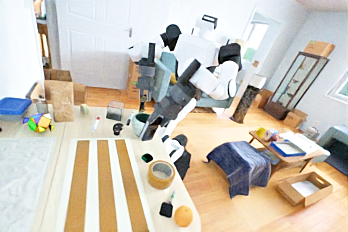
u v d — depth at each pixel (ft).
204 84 1.813
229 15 10.395
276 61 14.425
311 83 12.515
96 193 1.648
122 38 8.433
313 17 12.658
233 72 2.746
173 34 3.376
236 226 4.395
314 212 5.674
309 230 4.968
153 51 2.541
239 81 18.880
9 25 3.215
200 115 9.998
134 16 8.106
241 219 4.621
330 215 5.774
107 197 1.645
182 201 1.871
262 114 13.791
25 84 3.967
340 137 9.011
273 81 15.303
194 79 1.834
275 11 11.555
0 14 2.909
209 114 10.527
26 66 4.014
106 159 2.055
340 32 11.293
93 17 7.487
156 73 8.585
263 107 15.427
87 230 1.360
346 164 9.763
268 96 14.718
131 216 1.556
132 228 1.469
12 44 3.331
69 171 1.767
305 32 13.087
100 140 2.310
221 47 3.043
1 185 1.462
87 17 7.413
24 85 3.911
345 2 9.837
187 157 5.440
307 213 5.539
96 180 1.771
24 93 3.917
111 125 2.704
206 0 9.362
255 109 14.471
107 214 1.508
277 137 6.825
